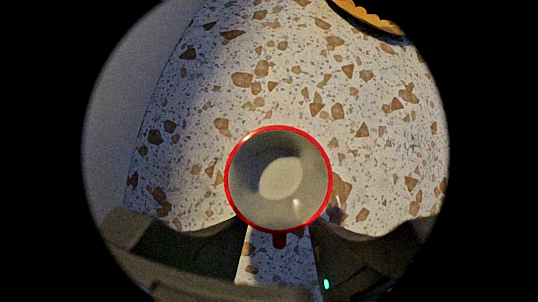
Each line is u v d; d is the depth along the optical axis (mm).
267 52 208
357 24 207
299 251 186
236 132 201
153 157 204
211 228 79
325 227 84
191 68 212
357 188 189
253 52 209
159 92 212
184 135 204
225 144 201
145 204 200
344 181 190
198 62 212
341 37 206
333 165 193
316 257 98
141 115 204
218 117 204
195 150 202
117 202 189
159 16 156
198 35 217
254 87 205
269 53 208
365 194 188
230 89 206
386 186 187
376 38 204
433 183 182
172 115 208
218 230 76
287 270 185
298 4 214
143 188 202
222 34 215
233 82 207
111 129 157
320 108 199
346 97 198
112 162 170
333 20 209
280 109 201
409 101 193
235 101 204
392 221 182
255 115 202
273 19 213
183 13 194
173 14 177
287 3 215
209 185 198
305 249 186
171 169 202
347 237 61
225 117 203
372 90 197
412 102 193
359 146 193
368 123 194
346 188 190
